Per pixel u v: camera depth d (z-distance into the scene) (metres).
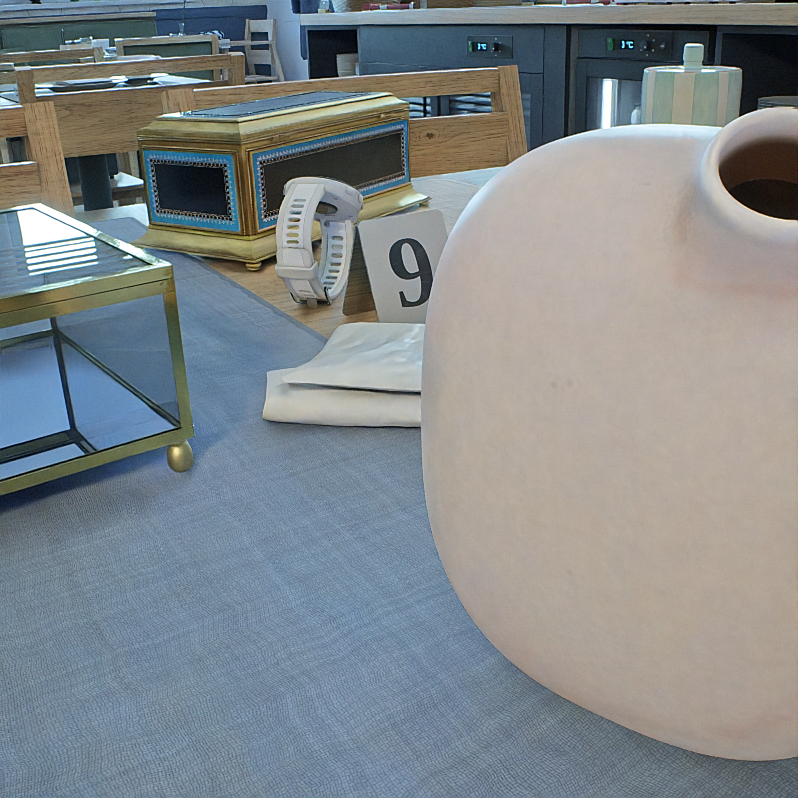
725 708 0.176
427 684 0.226
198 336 0.475
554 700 0.219
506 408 0.182
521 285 0.174
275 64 5.513
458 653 0.237
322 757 0.205
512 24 2.786
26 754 0.207
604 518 0.174
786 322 0.146
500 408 0.183
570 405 0.171
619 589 0.177
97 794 0.196
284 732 0.212
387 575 0.270
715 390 0.154
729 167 0.153
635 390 0.162
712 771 0.196
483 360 0.184
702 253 0.149
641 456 0.165
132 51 4.080
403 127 0.717
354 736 0.210
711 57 2.211
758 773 0.194
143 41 4.059
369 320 0.494
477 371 0.186
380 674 0.230
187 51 4.161
